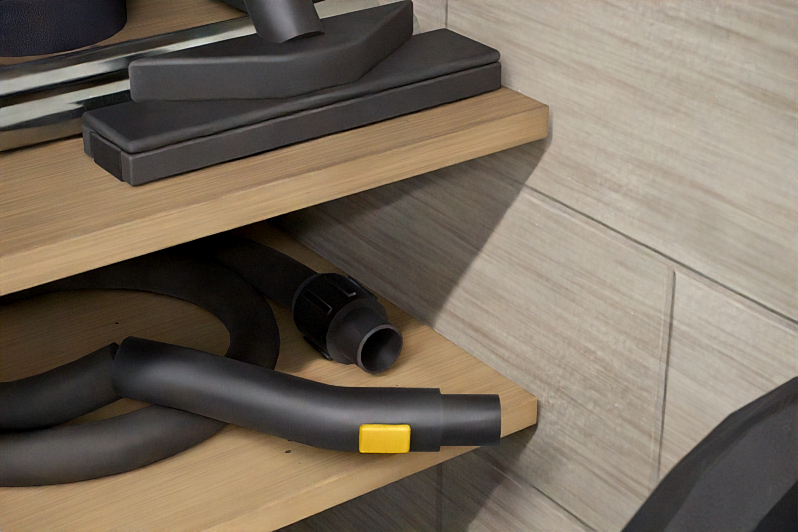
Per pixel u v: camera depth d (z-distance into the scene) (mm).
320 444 965
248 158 922
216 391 980
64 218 850
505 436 1150
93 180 895
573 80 984
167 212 859
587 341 1042
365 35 955
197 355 996
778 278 886
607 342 1025
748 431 440
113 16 1116
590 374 1049
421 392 969
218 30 1033
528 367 1104
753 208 887
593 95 973
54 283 1213
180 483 1000
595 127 979
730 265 914
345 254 1269
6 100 917
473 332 1149
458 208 1123
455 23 1068
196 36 1024
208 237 1238
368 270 1246
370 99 957
